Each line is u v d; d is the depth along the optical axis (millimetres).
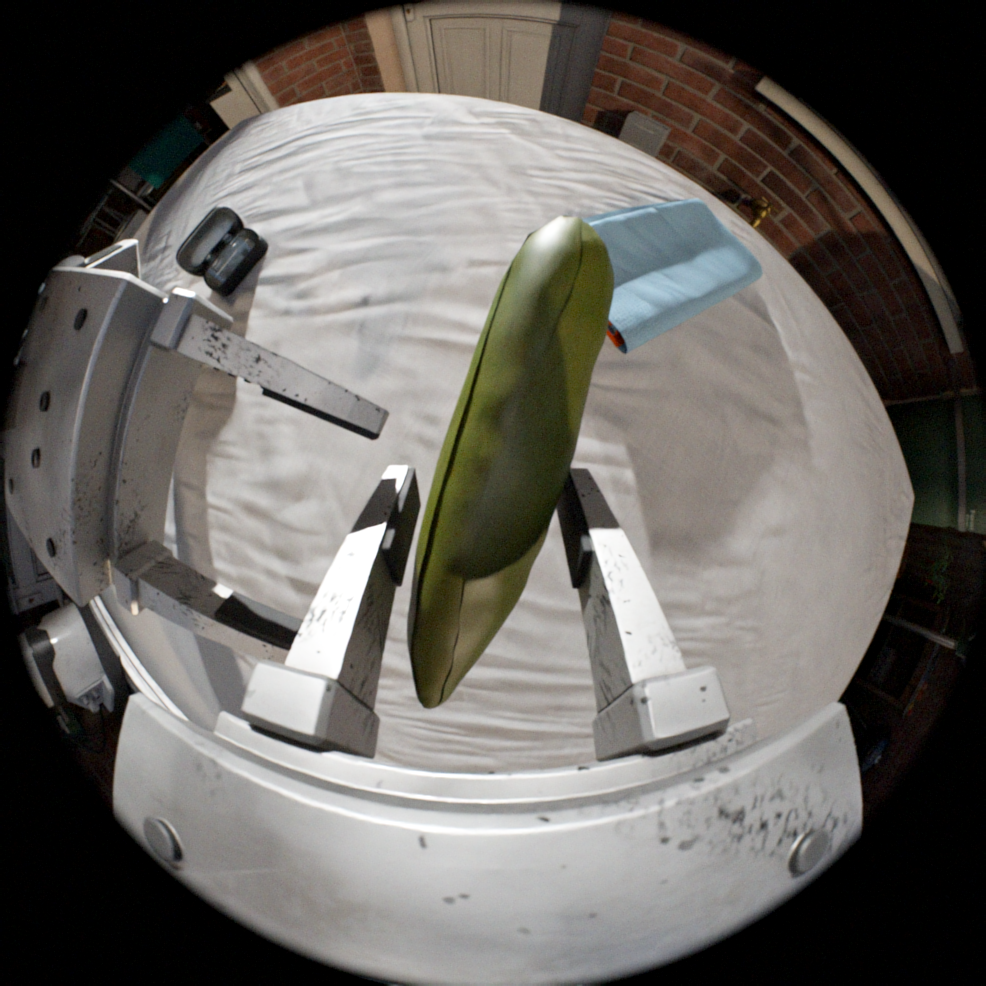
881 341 369
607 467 174
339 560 62
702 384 172
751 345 171
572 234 66
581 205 163
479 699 182
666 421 173
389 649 179
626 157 159
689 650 182
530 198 163
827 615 186
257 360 57
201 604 65
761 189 347
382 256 164
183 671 180
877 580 188
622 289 158
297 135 147
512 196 163
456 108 152
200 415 168
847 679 196
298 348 167
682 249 158
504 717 183
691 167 439
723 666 184
